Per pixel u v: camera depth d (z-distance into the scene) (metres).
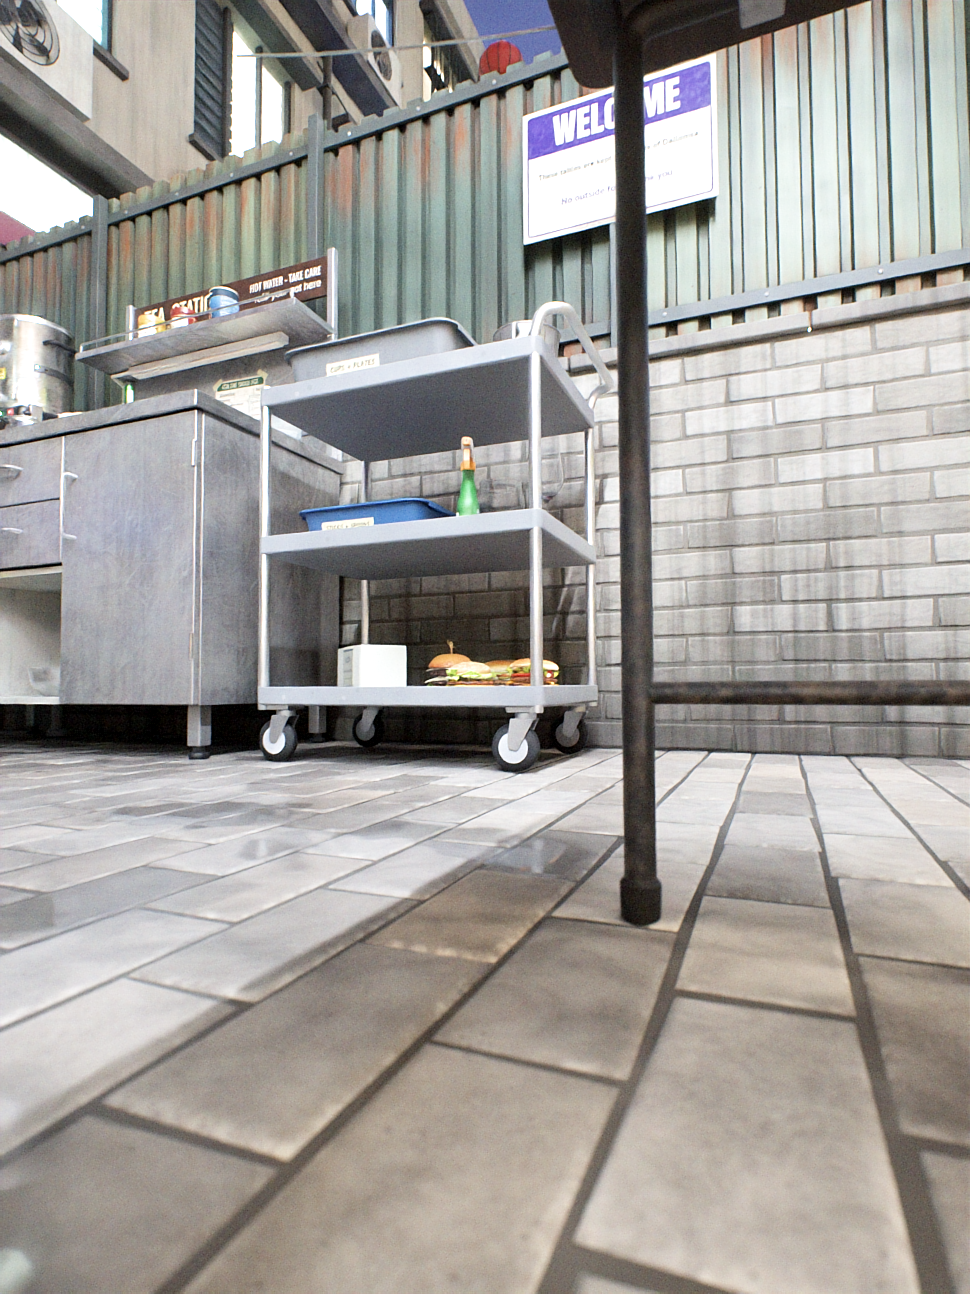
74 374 2.981
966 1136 0.280
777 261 1.930
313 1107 0.298
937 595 1.651
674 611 1.874
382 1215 0.240
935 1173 0.259
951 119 1.770
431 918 0.540
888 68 1.830
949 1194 0.248
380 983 0.422
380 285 2.420
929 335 1.676
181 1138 0.284
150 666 1.712
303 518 1.767
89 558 1.806
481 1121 0.291
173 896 0.603
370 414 1.712
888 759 1.645
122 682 1.745
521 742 1.403
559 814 0.978
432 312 2.314
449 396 1.608
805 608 1.753
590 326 2.091
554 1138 0.280
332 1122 0.294
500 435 1.862
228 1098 0.305
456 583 2.122
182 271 2.757
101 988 0.421
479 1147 0.275
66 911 0.566
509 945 0.489
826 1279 0.211
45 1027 0.373
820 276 1.871
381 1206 0.244
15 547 1.916
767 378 1.808
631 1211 0.239
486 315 2.239
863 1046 0.353
